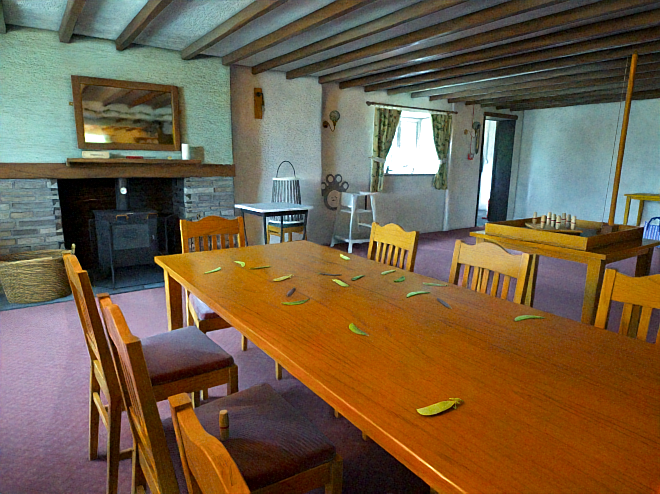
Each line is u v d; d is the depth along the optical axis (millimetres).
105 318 1041
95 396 1628
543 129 7983
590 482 599
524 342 1063
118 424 1408
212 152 4518
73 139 3788
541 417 750
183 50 4117
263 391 1359
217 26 3387
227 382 1602
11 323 3069
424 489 1569
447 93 6464
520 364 946
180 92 4238
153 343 1677
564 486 590
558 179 7850
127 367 882
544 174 8052
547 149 7960
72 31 3301
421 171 7263
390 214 6695
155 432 847
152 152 4181
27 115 3575
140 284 4015
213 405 1278
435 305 1327
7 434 1846
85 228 4468
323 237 6027
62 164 3769
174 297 1927
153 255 4350
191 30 3508
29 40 3499
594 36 3525
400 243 2179
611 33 3440
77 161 3698
